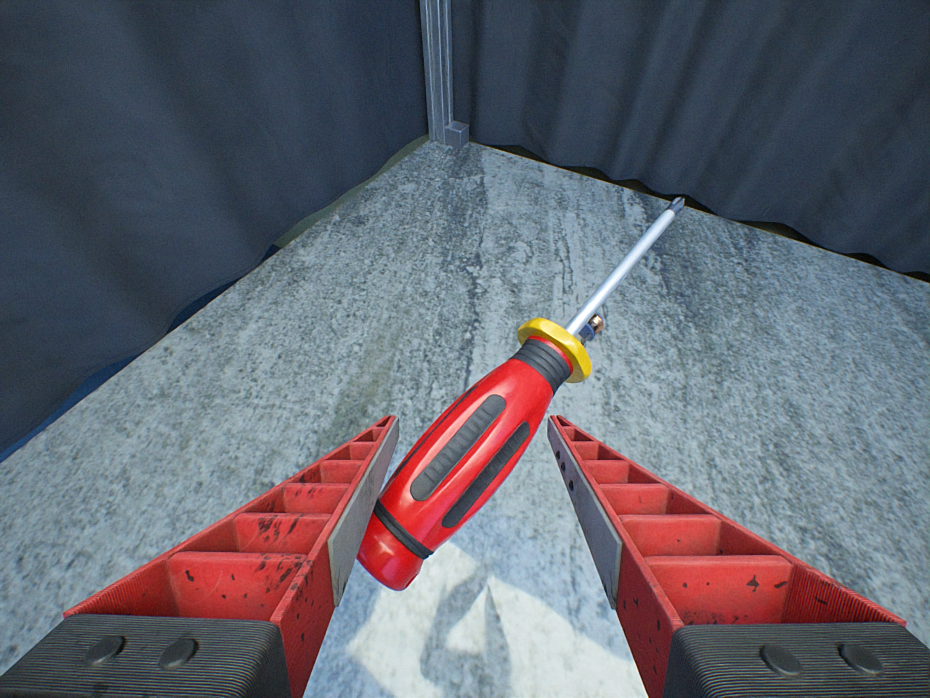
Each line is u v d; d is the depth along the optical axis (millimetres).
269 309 572
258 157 578
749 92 581
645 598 68
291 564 74
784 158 600
